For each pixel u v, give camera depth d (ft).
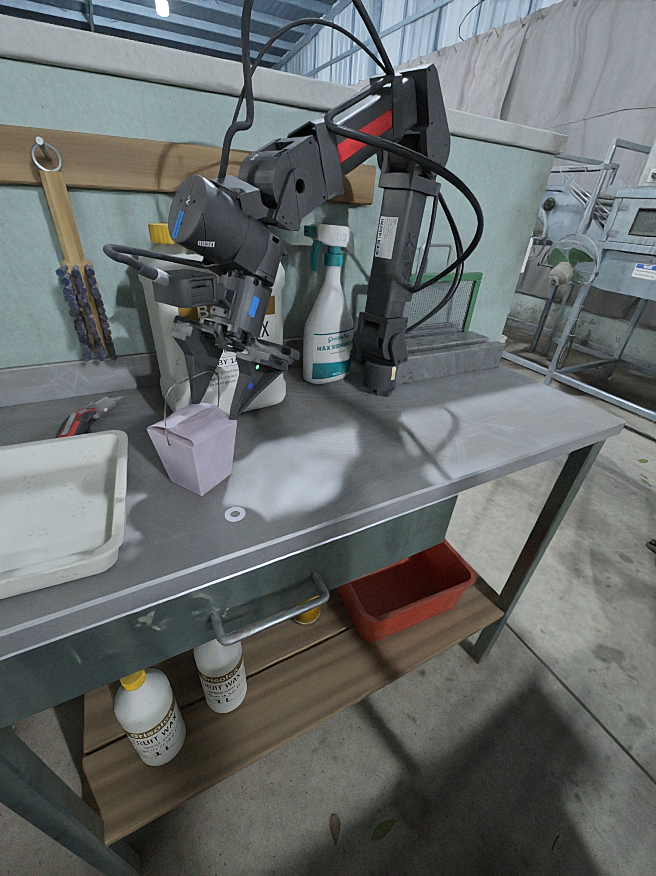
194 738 2.308
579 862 2.506
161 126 1.681
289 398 2.159
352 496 1.463
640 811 2.743
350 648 2.838
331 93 1.885
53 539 1.188
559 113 11.796
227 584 1.267
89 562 1.043
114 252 0.938
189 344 1.382
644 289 7.027
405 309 2.833
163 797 2.068
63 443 1.463
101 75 1.517
